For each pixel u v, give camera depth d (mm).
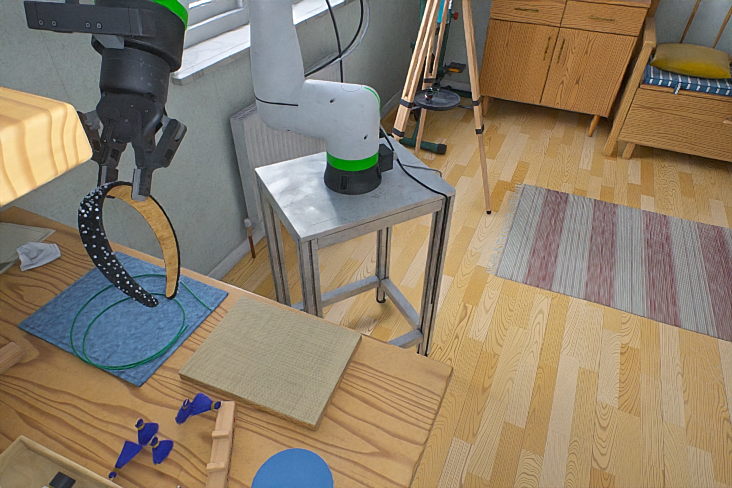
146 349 777
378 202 1163
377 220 1140
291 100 1091
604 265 2051
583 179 2606
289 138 2007
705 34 2745
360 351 783
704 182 2594
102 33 476
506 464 1379
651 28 2552
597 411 1514
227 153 1791
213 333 786
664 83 2480
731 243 2177
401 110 2016
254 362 742
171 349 777
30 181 139
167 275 601
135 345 782
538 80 2876
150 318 827
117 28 470
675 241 2183
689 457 1400
